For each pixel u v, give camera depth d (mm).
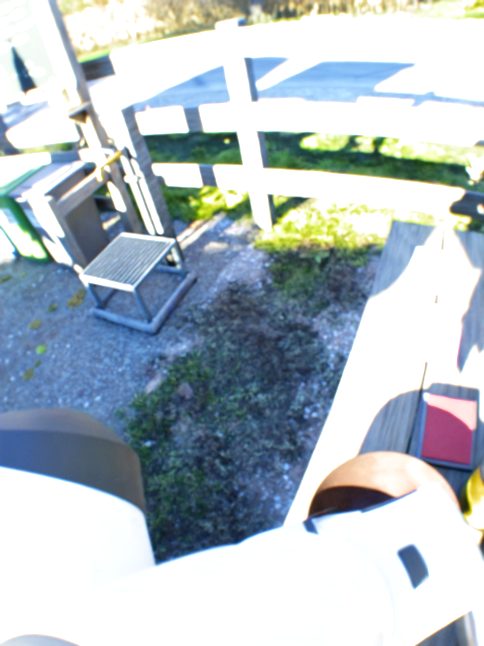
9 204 2190
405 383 548
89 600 71
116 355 1860
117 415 1602
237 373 1666
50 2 1459
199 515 1246
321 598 94
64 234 1989
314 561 127
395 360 580
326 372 1581
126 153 1716
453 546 143
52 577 113
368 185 1825
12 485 128
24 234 2390
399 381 553
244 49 1565
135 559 140
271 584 91
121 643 56
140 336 1924
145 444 1486
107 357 1861
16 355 1988
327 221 2343
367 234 2151
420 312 634
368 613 115
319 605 90
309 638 75
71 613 64
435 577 138
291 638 72
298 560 114
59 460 141
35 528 122
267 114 1776
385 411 523
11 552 114
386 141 3198
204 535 1196
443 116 1409
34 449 139
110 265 1894
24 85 1894
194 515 1250
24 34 1617
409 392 536
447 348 572
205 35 1578
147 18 15527
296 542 144
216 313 1936
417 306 647
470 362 547
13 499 125
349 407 540
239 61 1644
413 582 138
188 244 2422
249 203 2614
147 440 1494
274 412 1499
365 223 2253
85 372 1815
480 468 346
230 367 1696
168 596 75
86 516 135
